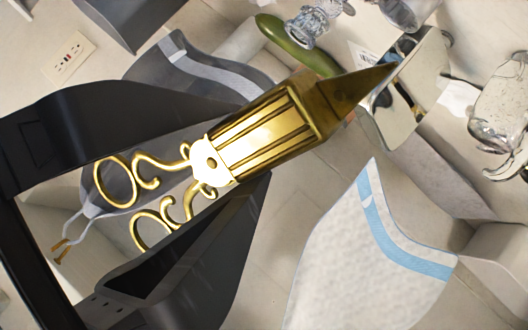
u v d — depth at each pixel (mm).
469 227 767
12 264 95
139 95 122
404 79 359
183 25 826
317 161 806
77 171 728
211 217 159
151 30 644
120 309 117
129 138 115
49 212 632
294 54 639
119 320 109
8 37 849
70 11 856
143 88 124
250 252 781
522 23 303
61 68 827
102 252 686
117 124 113
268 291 770
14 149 98
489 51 366
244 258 142
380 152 788
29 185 99
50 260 489
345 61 621
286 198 796
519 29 312
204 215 160
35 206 600
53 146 104
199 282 122
